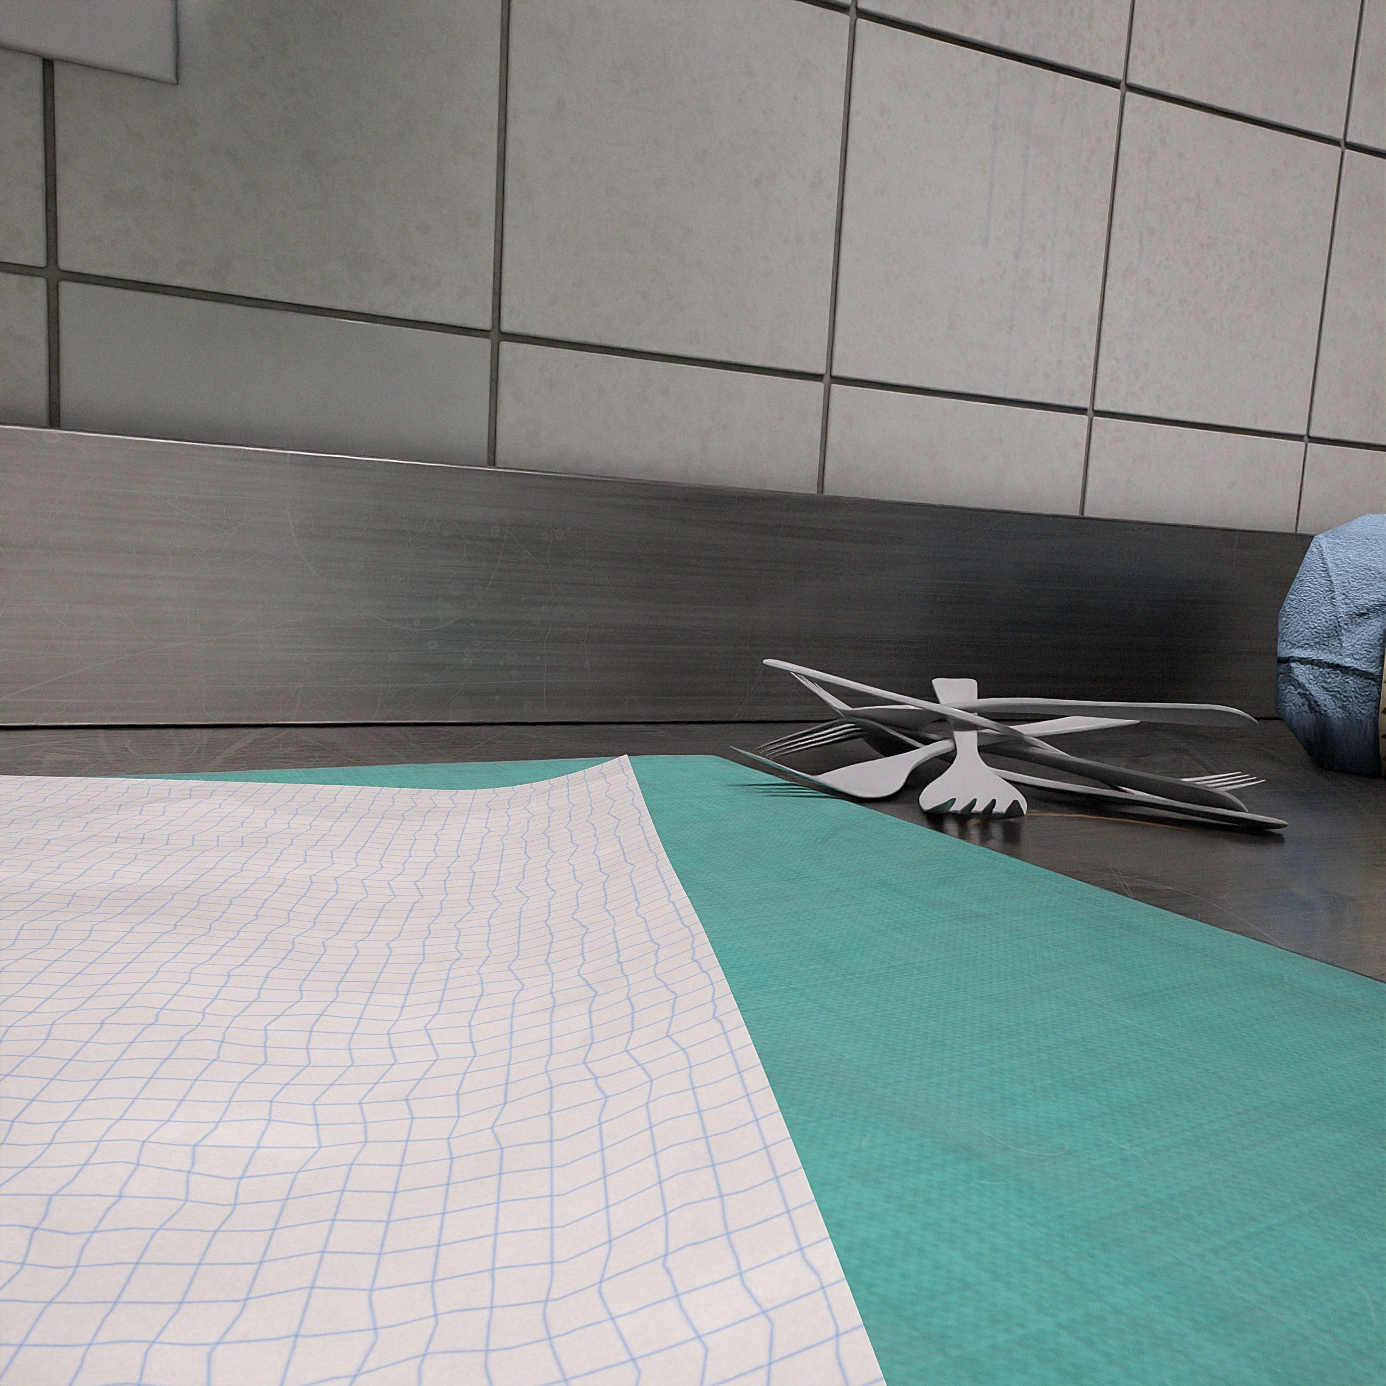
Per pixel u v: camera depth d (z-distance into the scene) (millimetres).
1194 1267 120
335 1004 164
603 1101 127
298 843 261
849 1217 125
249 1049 147
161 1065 140
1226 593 628
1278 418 650
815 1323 86
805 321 526
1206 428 633
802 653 527
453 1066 143
